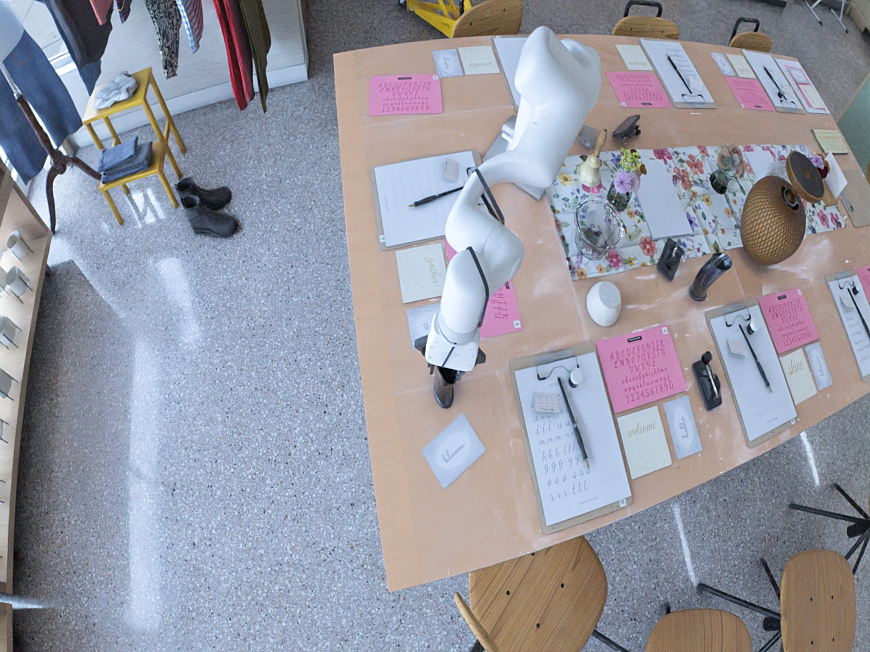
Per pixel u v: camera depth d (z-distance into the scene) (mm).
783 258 1210
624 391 1129
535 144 760
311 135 2380
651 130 1498
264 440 1780
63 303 1920
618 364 1156
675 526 1750
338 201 2226
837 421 1968
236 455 1746
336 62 1508
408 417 1073
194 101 2399
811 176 1079
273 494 1705
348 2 2864
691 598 1639
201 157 2296
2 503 1403
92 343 1859
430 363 957
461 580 1643
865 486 1835
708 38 3120
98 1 1359
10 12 1341
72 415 1722
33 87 1729
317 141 2366
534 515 1008
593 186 1364
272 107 2451
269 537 1644
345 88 1459
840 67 3403
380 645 1536
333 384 1889
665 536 1734
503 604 1231
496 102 1475
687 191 1405
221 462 1730
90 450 1678
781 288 1299
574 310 1206
